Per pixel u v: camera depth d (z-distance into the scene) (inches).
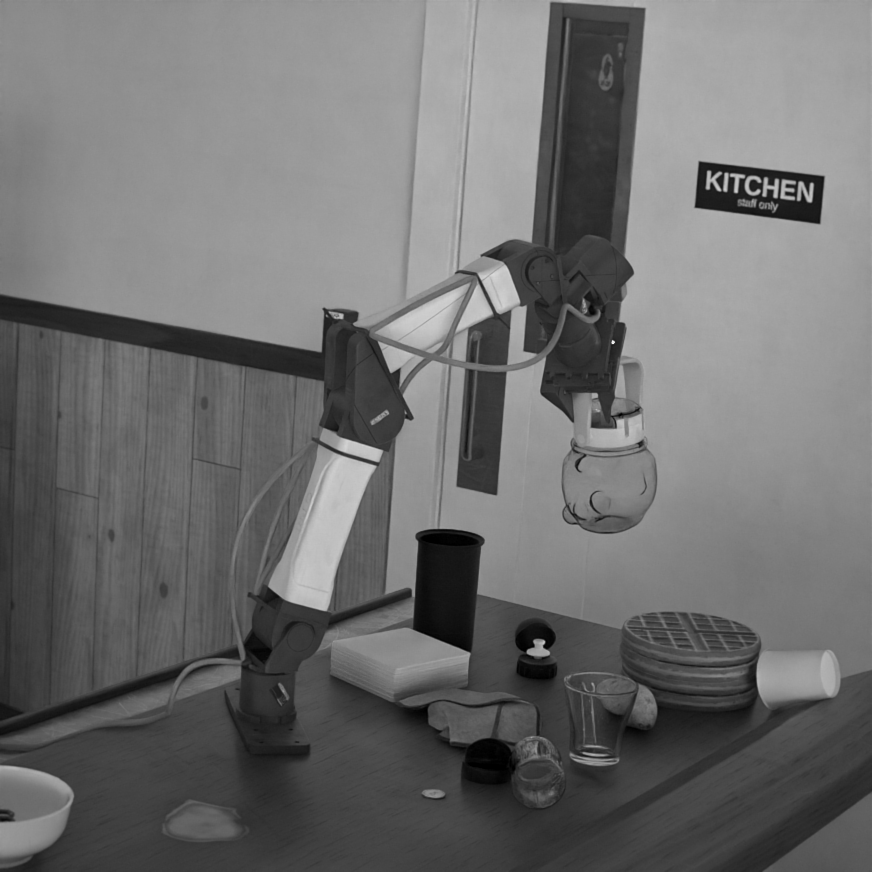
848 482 150.25
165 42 180.22
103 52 184.36
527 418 164.79
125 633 192.01
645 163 156.02
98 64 184.86
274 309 177.31
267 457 179.84
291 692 92.51
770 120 149.90
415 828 82.47
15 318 193.89
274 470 179.60
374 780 87.36
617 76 224.78
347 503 91.69
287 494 93.09
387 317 89.62
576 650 107.63
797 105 148.56
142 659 191.25
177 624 188.23
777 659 99.15
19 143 191.52
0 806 78.91
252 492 181.29
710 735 95.89
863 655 151.32
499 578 168.24
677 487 158.14
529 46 160.22
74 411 191.92
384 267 170.42
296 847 79.70
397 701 95.77
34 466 195.77
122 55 183.16
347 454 90.72
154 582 189.12
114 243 186.49
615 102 225.37
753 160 151.08
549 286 92.91
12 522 198.42
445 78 163.84
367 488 174.31
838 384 149.69
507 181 162.94
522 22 160.28
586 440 100.35
